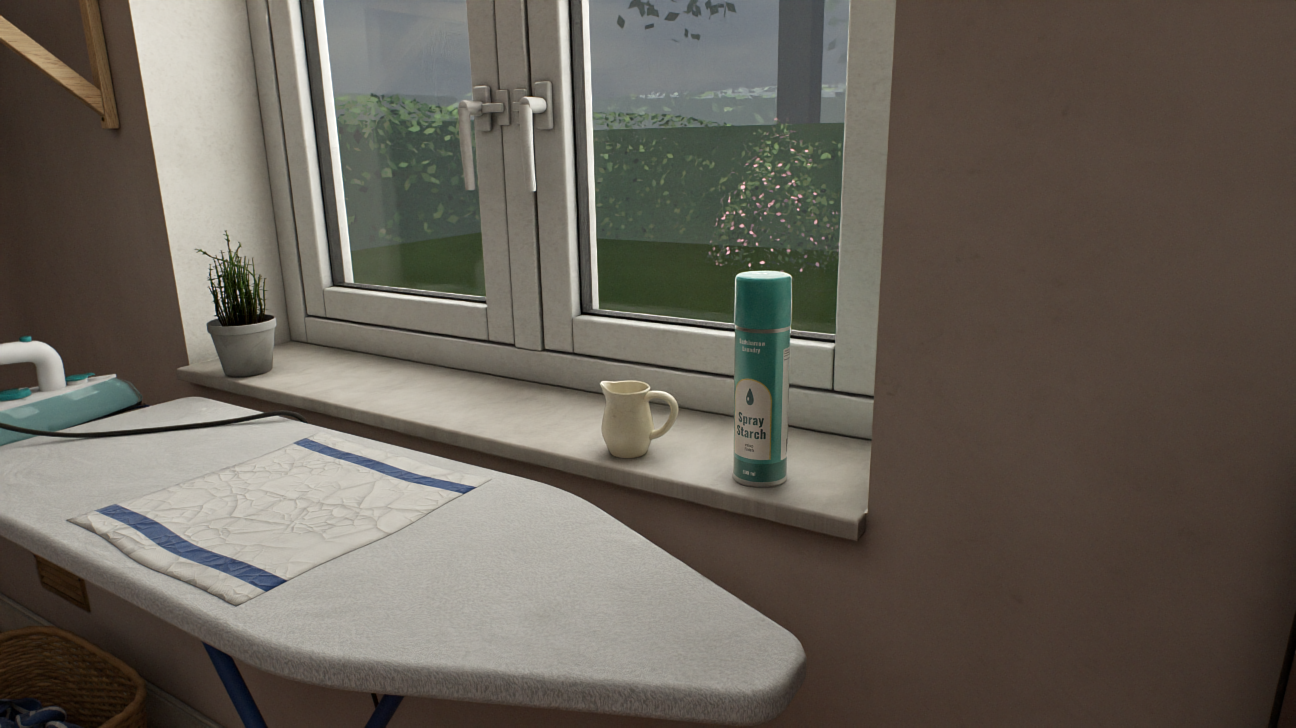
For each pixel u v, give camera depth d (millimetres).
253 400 1366
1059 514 727
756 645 648
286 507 913
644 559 784
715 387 1119
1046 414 713
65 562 830
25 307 1750
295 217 1522
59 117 1493
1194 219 626
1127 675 727
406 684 632
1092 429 697
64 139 1502
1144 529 693
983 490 757
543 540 826
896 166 733
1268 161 594
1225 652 681
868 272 975
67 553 828
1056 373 702
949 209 717
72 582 1949
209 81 1418
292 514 895
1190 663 698
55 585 2011
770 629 668
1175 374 655
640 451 978
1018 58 663
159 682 1821
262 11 1435
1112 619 723
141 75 1325
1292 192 591
